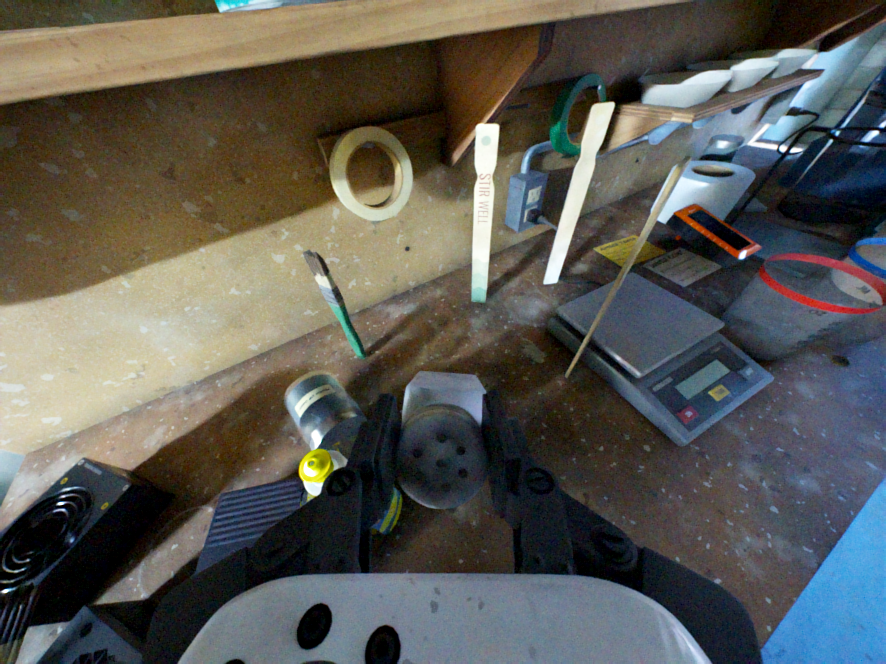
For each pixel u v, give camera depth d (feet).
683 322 1.323
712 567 0.892
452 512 1.057
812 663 2.500
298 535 0.255
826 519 0.945
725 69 1.942
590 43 1.510
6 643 0.667
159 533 1.100
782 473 1.044
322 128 1.159
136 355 1.354
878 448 1.070
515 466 0.296
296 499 0.949
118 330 1.250
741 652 0.181
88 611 0.802
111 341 1.263
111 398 1.424
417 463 0.356
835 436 1.112
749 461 1.081
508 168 1.759
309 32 0.496
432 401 0.437
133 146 0.935
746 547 0.916
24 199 0.891
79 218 0.977
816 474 1.033
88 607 0.813
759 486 1.024
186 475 1.245
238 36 0.460
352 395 1.445
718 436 1.151
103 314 1.185
